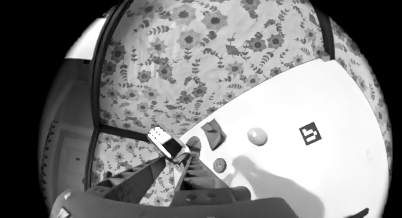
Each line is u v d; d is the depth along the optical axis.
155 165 0.110
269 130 0.353
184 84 0.364
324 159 0.212
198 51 0.241
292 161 0.286
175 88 0.373
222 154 0.483
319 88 0.216
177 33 0.164
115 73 0.203
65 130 0.277
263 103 0.377
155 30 0.131
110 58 0.137
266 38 0.187
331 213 0.157
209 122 0.562
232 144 0.455
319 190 0.209
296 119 0.287
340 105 0.163
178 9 0.084
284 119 0.317
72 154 0.390
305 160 0.257
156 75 0.290
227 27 0.164
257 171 0.364
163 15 0.090
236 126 0.453
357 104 0.100
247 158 0.399
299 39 0.145
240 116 0.445
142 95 0.354
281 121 0.324
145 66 0.239
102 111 0.325
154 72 0.276
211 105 0.511
